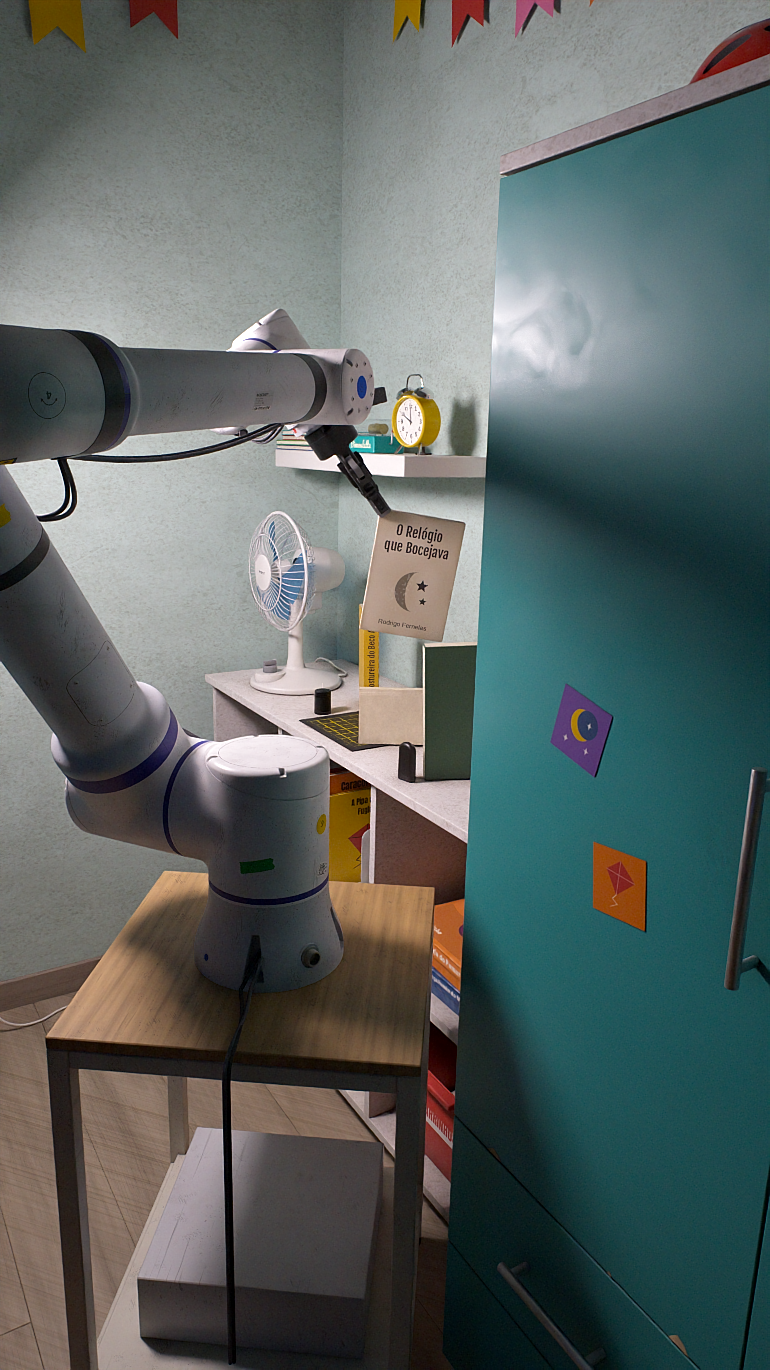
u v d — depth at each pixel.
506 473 0.997
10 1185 1.715
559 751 0.974
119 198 1.969
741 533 0.755
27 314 1.928
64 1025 1.099
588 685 0.926
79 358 0.823
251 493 2.271
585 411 0.888
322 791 1.178
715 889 0.818
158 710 1.188
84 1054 1.080
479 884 1.124
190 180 2.035
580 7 1.529
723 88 0.724
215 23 1.991
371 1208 1.369
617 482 0.863
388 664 2.278
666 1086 0.895
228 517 2.254
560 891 0.997
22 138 1.853
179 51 1.966
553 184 0.891
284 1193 1.392
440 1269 1.564
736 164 0.722
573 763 0.957
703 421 0.774
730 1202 0.843
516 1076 1.103
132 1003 1.144
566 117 1.582
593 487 0.890
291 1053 1.059
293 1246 1.301
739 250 0.728
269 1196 1.386
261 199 2.125
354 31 2.100
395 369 2.109
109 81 1.910
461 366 1.902
